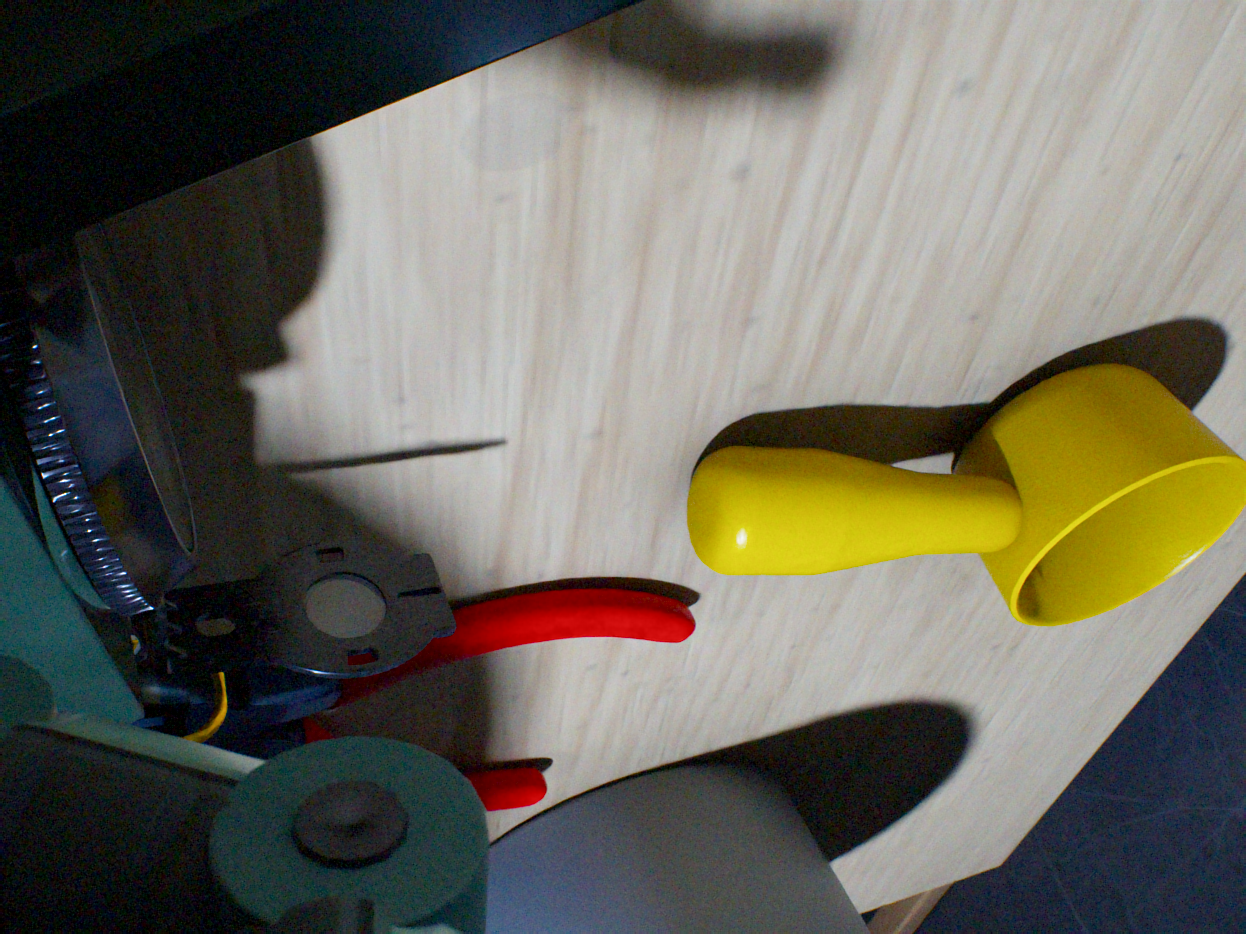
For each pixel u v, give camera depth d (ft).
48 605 0.412
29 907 0.203
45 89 0.279
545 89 0.535
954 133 0.638
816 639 1.031
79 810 0.205
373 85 0.306
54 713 0.226
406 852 0.198
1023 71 0.621
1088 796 1.746
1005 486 0.797
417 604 0.625
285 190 0.530
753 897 1.047
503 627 0.803
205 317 0.568
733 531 0.731
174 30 0.281
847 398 0.784
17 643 0.419
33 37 0.291
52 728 0.220
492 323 0.631
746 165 0.607
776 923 1.035
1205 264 0.803
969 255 0.717
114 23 0.288
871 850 1.529
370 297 0.591
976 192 0.677
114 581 0.415
